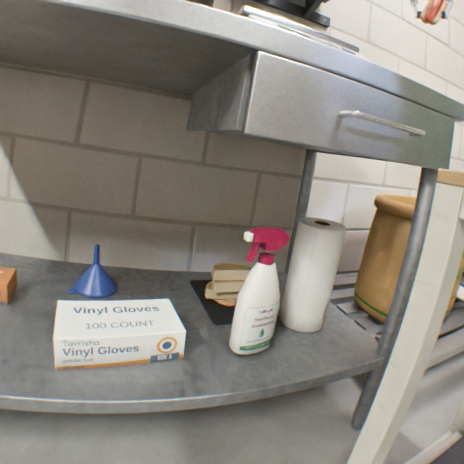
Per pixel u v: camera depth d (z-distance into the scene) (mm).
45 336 449
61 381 360
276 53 393
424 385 739
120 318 491
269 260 568
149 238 914
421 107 502
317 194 1143
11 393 300
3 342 391
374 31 1216
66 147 804
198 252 978
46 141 780
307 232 682
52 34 406
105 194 856
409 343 277
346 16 1155
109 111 848
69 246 817
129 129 874
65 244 811
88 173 834
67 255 815
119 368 432
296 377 494
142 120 888
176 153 934
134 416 530
